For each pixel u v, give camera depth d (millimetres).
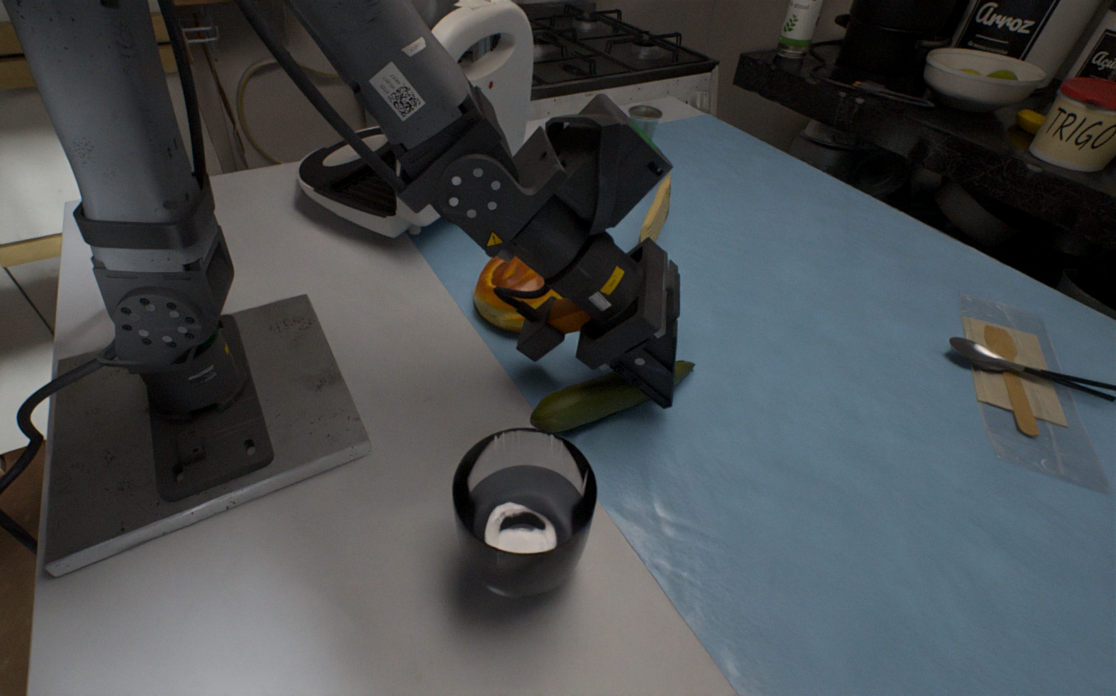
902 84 1188
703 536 409
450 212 347
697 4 1964
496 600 368
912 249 723
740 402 509
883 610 375
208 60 1258
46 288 1158
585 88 1195
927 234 753
